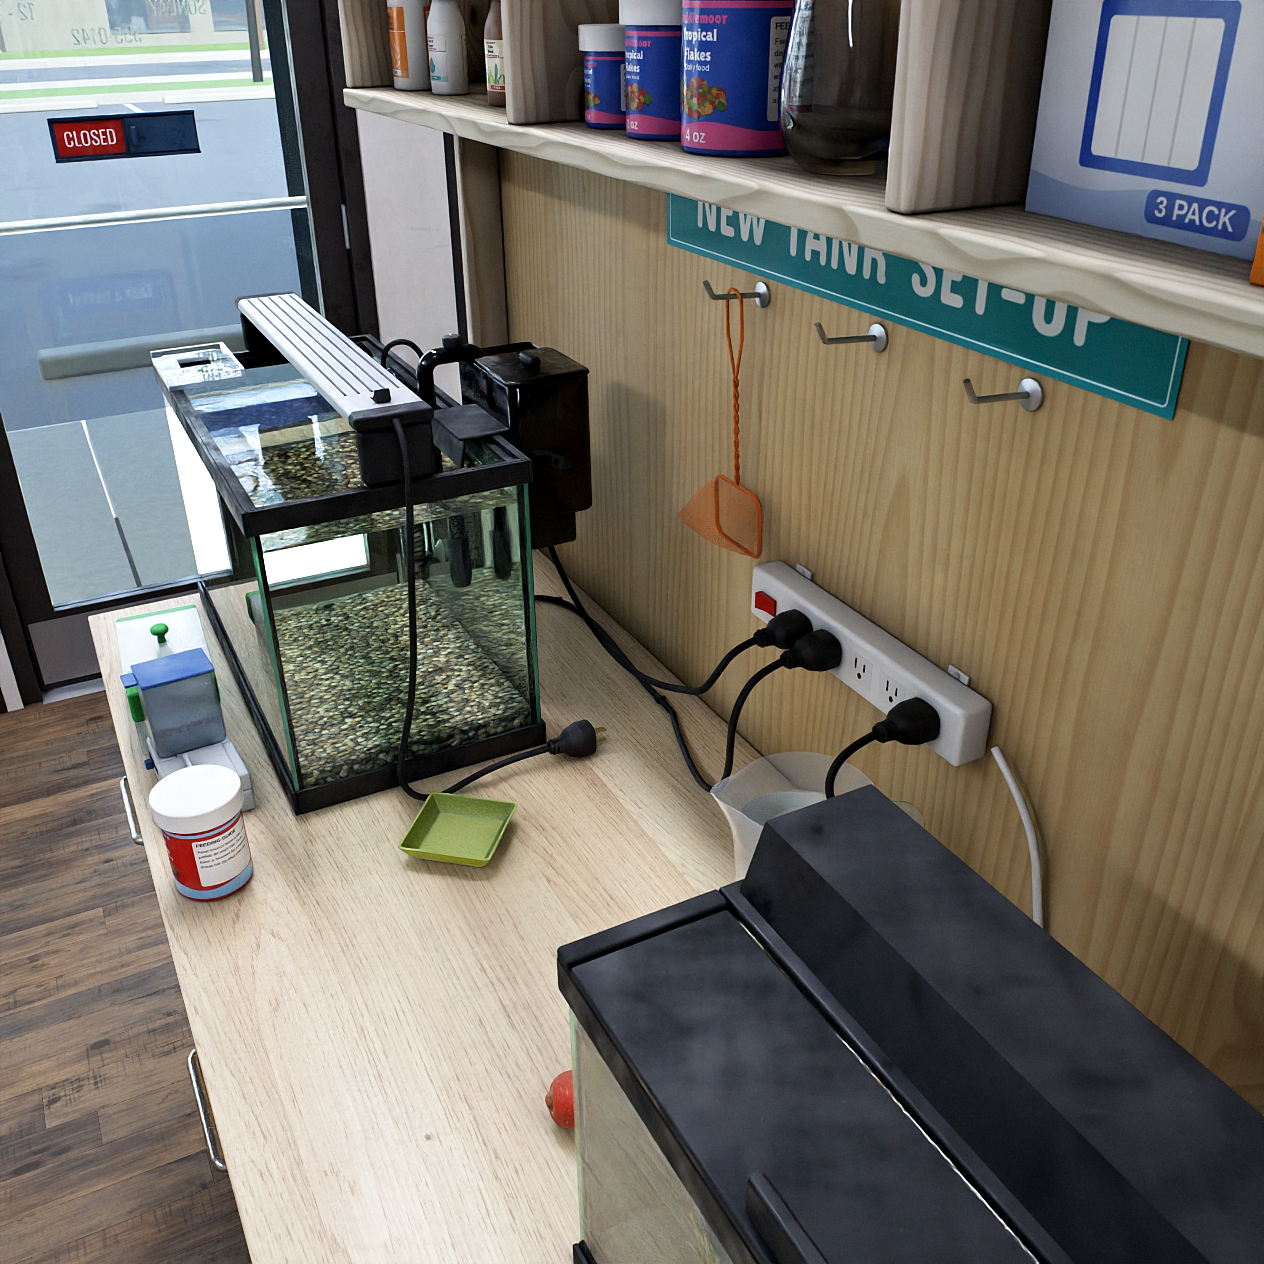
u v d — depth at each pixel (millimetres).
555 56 958
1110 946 822
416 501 1041
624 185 1193
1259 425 629
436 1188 772
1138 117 518
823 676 1074
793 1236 430
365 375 1093
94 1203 1708
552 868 1054
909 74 554
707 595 1238
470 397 1221
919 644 938
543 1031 889
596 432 1392
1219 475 658
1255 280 446
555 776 1176
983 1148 482
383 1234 743
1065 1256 444
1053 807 842
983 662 874
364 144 2716
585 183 1268
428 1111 825
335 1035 886
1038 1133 460
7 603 2787
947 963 522
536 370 1146
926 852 590
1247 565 656
